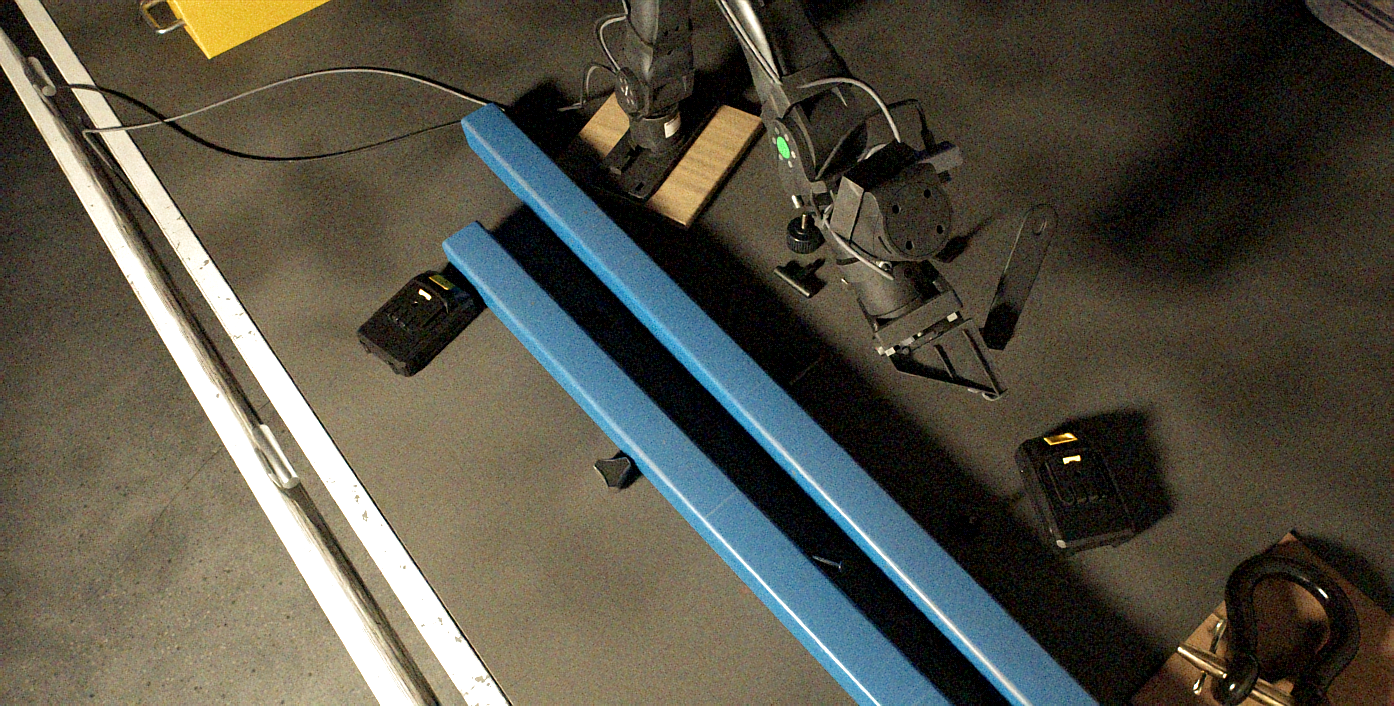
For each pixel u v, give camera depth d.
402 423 0.955
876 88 1.183
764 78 0.716
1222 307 0.993
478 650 0.832
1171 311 0.993
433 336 0.975
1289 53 1.193
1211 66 1.185
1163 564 0.850
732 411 0.915
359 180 1.133
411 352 0.964
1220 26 1.224
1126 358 0.965
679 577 0.861
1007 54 1.208
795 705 0.798
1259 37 1.210
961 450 0.917
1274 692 0.753
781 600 0.796
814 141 0.701
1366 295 0.995
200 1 1.200
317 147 1.165
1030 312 0.998
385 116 1.189
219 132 1.186
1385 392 0.934
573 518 0.895
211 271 1.068
